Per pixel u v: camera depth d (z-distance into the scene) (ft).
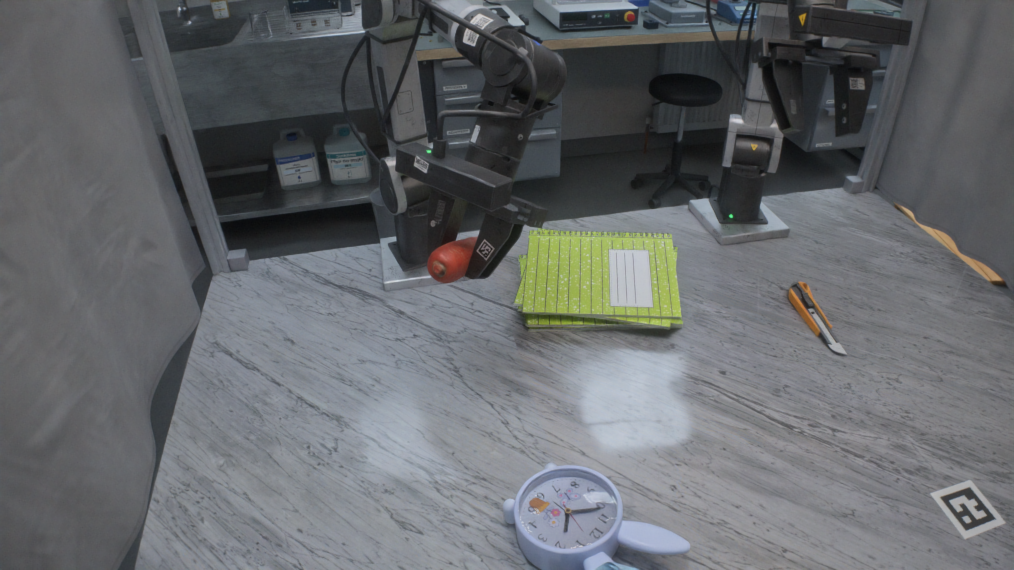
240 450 2.387
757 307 3.027
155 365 2.683
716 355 2.760
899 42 1.869
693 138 11.515
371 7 2.471
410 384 2.670
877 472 2.201
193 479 2.272
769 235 3.511
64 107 2.086
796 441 2.346
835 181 10.320
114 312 2.338
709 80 9.038
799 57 2.003
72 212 2.068
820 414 2.450
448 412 2.535
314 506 2.178
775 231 3.503
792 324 2.914
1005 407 2.409
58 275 1.833
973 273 3.207
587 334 2.903
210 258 3.318
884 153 3.816
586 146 11.183
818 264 3.313
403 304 3.123
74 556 1.741
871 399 2.500
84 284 2.074
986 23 2.918
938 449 2.263
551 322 2.907
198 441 2.424
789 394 2.549
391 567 1.984
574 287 2.965
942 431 2.334
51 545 1.638
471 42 2.095
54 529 1.670
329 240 9.126
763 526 2.054
